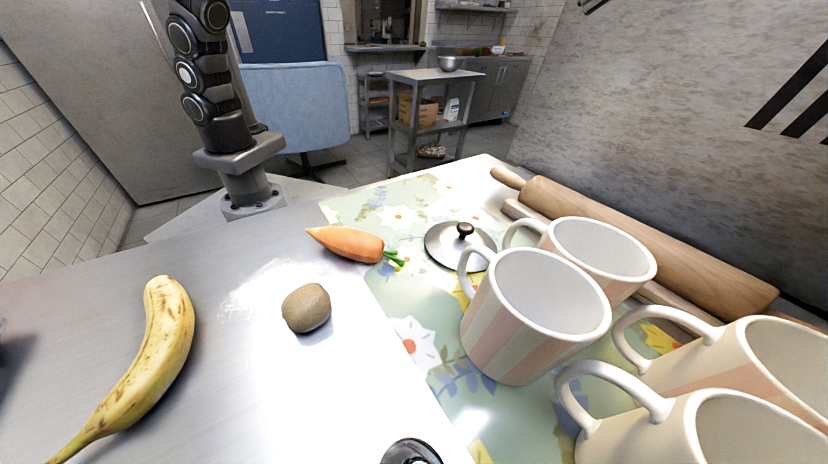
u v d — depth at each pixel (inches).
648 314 7.24
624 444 5.35
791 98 9.88
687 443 4.16
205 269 11.87
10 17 43.34
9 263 35.73
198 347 8.98
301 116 62.13
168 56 55.68
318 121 64.95
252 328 9.60
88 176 59.05
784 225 11.02
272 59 92.28
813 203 10.19
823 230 10.16
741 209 12.00
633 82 13.98
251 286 11.15
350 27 135.87
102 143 60.16
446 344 9.22
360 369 8.52
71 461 6.48
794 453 4.45
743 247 12.31
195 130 68.28
